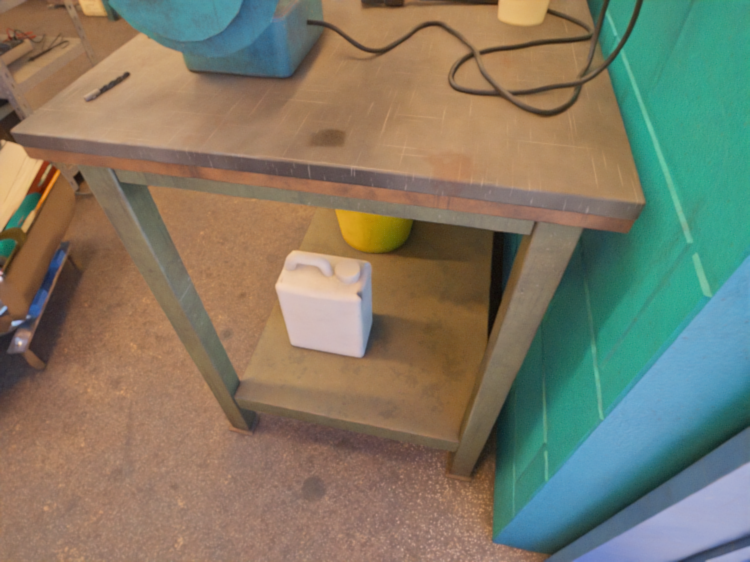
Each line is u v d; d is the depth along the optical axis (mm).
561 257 516
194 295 816
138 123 512
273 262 1599
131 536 1036
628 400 471
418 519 1053
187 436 1192
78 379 1307
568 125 493
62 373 1320
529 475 780
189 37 465
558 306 767
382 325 1173
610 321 529
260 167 471
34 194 1281
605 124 493
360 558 1002
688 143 407
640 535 630
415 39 649
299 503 1080
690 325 369
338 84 562
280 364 1102
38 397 1270
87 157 516
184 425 1212
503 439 1068
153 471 1133
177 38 468
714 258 342
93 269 1592
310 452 1160
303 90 554
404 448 1163
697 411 459
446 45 634
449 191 443
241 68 573
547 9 706
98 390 1283
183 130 500
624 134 480
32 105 2389
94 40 2949
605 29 725
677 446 521
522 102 505
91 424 1216
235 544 1024
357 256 1335
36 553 1013
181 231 1712
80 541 1029
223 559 1004
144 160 500
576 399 606
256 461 1147
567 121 498
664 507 546
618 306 513
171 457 1156
